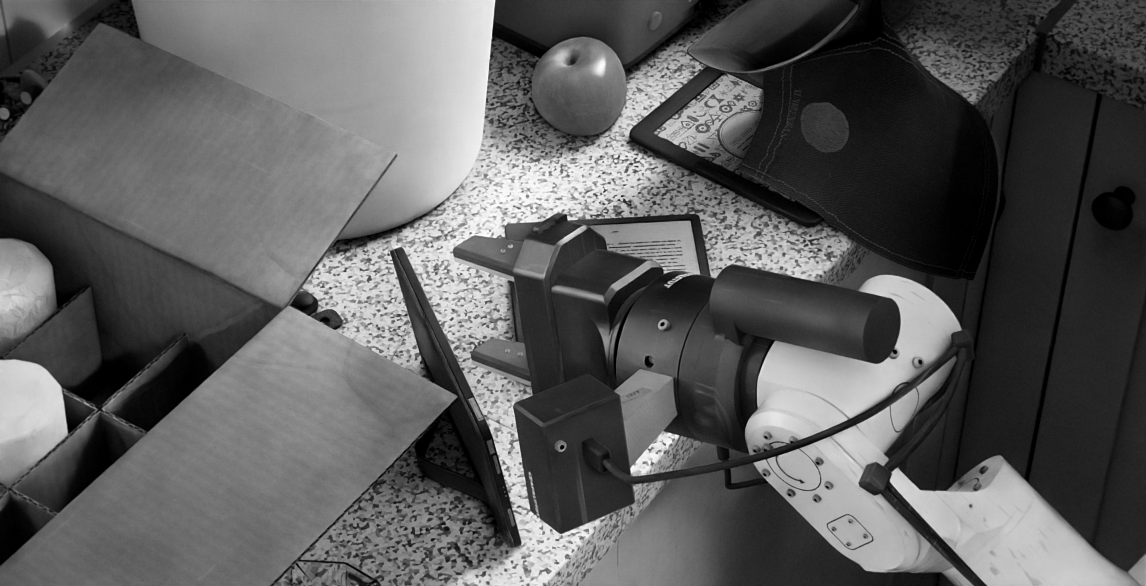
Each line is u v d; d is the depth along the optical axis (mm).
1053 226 2154
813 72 1802
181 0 1683
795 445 1298
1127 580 1354
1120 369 2206
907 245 1834
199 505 1434
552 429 1308
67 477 1571
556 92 1876
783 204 1853
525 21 1953
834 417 1311
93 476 1595
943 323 1362
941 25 2021
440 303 1787
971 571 1297
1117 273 2145
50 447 1553
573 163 1896
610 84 1878
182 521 1426
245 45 1687
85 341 1672
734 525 1955
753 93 1946
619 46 1925
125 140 1635
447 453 1685
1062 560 1339
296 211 1584
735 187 1867
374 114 1739
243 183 1602
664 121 1919
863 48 1779
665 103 1935
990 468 1361
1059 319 2212
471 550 1625
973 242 1863
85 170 1628
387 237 1836
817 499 1332
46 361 1644
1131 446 2264
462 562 1617
